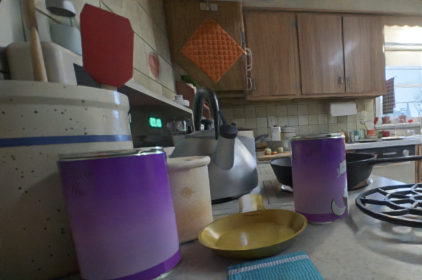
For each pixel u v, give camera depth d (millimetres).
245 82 1617
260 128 2513
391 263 202
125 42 289
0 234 197
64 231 213
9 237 198
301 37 2187
